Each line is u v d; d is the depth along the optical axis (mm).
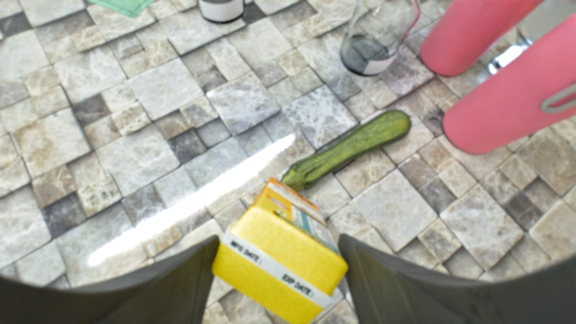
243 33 346
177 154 281
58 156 272
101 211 256
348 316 238
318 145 296
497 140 264
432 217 276
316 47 346
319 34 355
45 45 319
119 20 340
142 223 254
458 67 322
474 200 285
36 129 281
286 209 142
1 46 314
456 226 274
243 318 232
